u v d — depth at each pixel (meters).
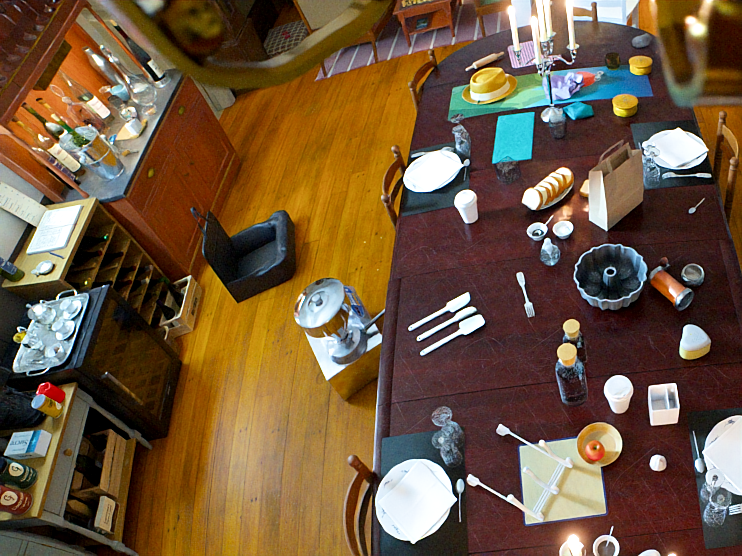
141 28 0.195
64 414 2.192
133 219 2.712
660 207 2.440
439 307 2.282
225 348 3.175
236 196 3.689
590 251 2.239
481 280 2.322
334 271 3.331
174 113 2.941
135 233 2.807
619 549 1.940
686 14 0.249
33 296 2.348
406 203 2.496
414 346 2.222
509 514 1.986
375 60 4.168
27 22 2.510
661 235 2.383
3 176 2.351
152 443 2.965
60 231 2.384
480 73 2.708
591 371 2.165
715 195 2.464
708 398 2.120
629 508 1.987
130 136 2.713
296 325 3.202
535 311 2.261
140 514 2.803
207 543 2.744
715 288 2.286
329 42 0.268
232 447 2.937
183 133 3.047
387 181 2.534
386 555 1.939
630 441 2.069
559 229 2.375
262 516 2.795
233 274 3.263
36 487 2.053
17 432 2.163
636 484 2.015
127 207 2.626
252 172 3.778
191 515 2.800
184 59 0.211
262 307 3.268
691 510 1.981
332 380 2.821
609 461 2.030
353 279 3.300
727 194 2.589
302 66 0.264
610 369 2.167
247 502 2.823
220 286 3.361
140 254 2.898
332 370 2.812
